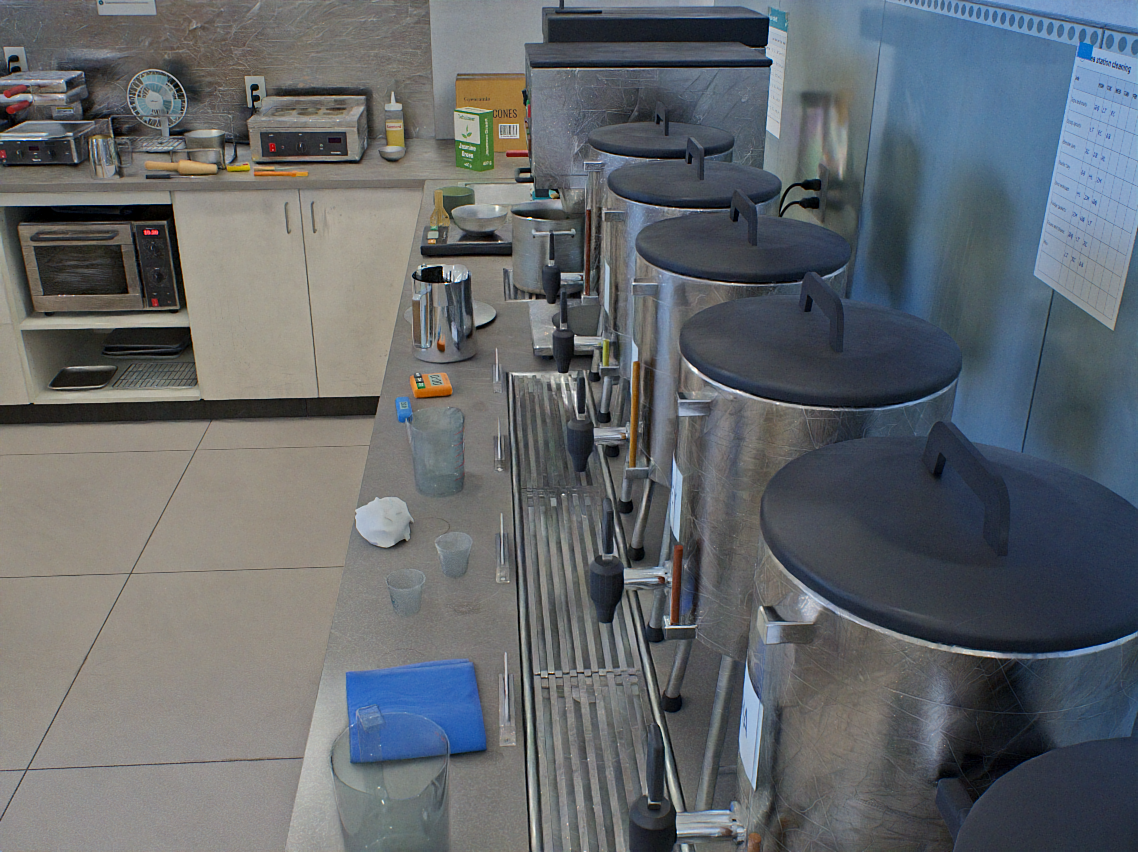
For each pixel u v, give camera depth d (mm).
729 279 1188
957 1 1718
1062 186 1416
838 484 724
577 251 2614
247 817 2340
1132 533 679
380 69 4286
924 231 1873
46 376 4143
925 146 1860
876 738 647
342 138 3929
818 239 1268
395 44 4251
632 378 1299
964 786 638
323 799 1147
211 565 3233
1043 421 1482
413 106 4351
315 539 3368
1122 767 493
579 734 1282
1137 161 1251
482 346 2328
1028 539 660
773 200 1534
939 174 1805
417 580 1520
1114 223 1300
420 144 4300
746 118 2068
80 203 3741
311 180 3736
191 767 2475
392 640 1396
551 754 1252
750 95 2051
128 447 3936
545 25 2376
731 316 1023
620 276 1581
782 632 655
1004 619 600
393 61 4277
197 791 2408
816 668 662
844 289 1268
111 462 3830
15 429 4069
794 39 2635
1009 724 617
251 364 4016
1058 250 1430
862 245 2188
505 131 4134
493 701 1289
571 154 2075
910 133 1924
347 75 4287
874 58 2094
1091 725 631
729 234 1271
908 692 624
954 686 612
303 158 3950
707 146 1792
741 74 2034
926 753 635
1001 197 1588
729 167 1603
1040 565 636
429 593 1491
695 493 1000
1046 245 1461
